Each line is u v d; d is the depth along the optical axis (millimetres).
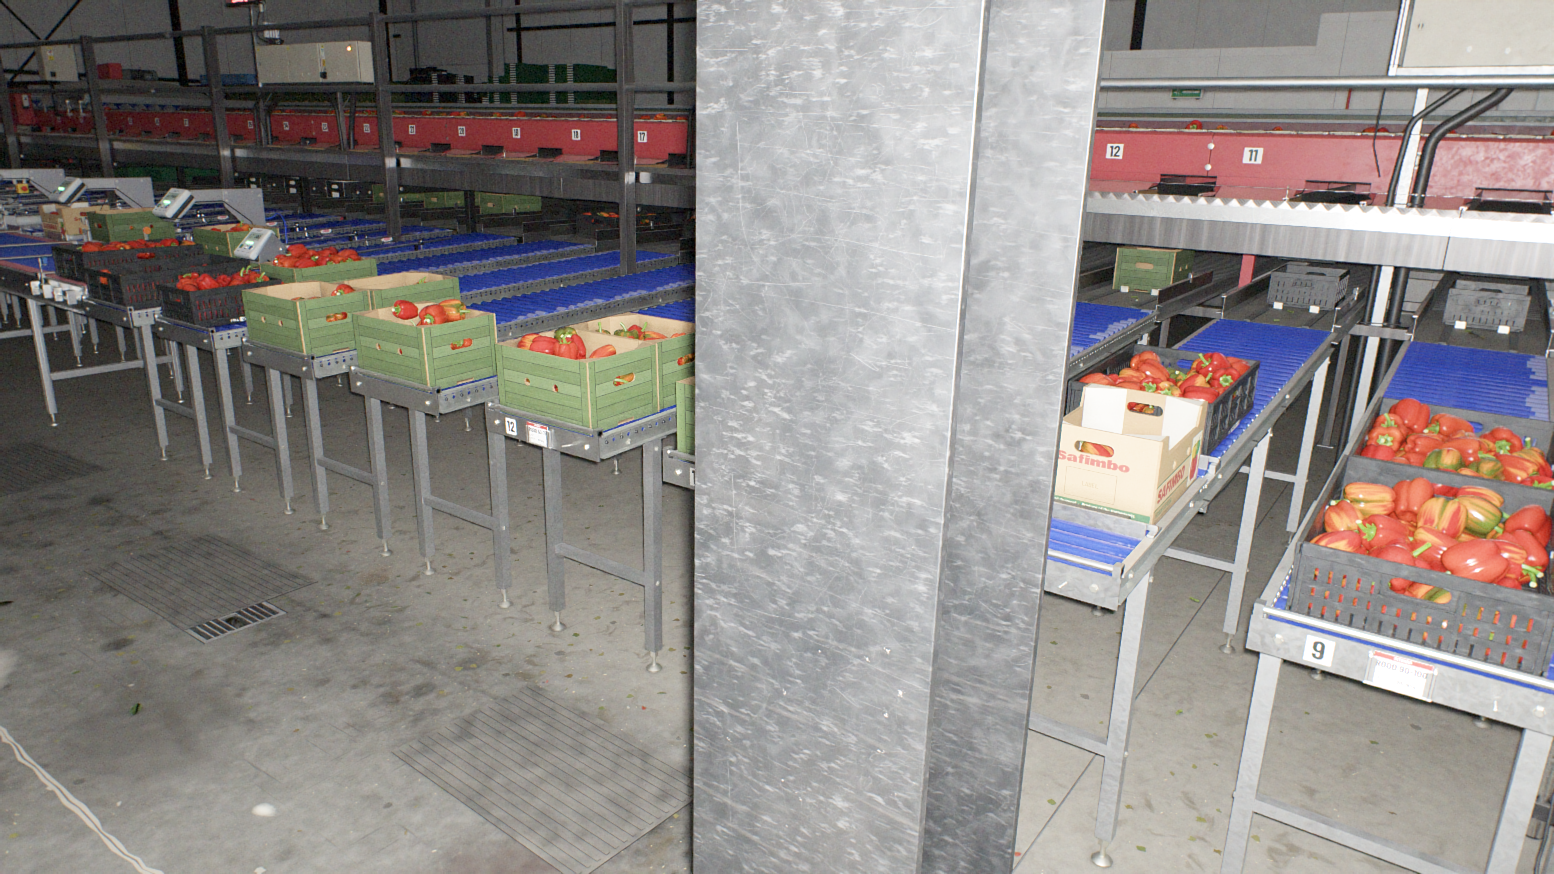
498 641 3484
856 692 959
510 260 6288
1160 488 2290
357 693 3144
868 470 896
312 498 4761
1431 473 2205
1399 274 4907
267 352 3895
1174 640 3614
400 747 2873
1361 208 4143
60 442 5481
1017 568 1126
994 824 1220
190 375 4837
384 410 6251
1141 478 2275
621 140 5542
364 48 9377
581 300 4925
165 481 4932
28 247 6537
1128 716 2350
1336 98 10057
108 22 21218
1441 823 2668
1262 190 5411
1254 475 3356
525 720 3019
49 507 4570
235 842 2483
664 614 3709
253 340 3959
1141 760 2906
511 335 4490
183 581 3867
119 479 4945
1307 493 5184
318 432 4301
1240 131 5521
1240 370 3097
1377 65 9799
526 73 15373
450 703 3103
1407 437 2578
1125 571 2076
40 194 9892
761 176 896
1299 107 10262
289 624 3564
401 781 2729
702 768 1112
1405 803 2746
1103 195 4743
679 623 3644
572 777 2760
